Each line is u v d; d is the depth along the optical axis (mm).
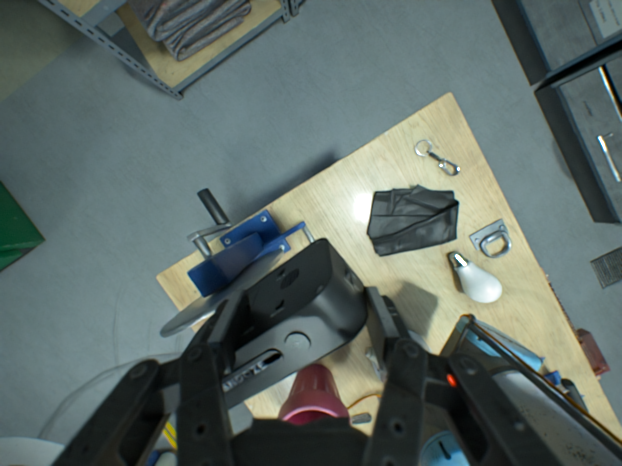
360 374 474
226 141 1273
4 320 1502
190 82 1180
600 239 1261
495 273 431
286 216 433
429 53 1165
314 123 1238
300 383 417
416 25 1149
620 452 138
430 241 408
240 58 1208
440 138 401
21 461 1634
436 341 456
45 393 1571
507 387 224
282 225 436
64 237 1399
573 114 1049
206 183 1312
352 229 431
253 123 1252
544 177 1227
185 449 55
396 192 408
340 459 56
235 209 1327
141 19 916
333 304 95
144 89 1252
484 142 1214
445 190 403
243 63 1210
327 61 1191
